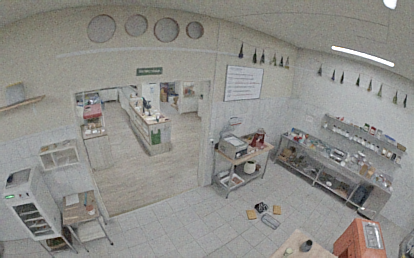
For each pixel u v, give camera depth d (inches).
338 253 66.26
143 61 76.43
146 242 88.09
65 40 49.48
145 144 187.49
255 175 146.23
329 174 144.18
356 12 30.92
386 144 94.44
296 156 180.03
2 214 42.44
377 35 37.83
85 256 67.42
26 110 47.93
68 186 73.19
